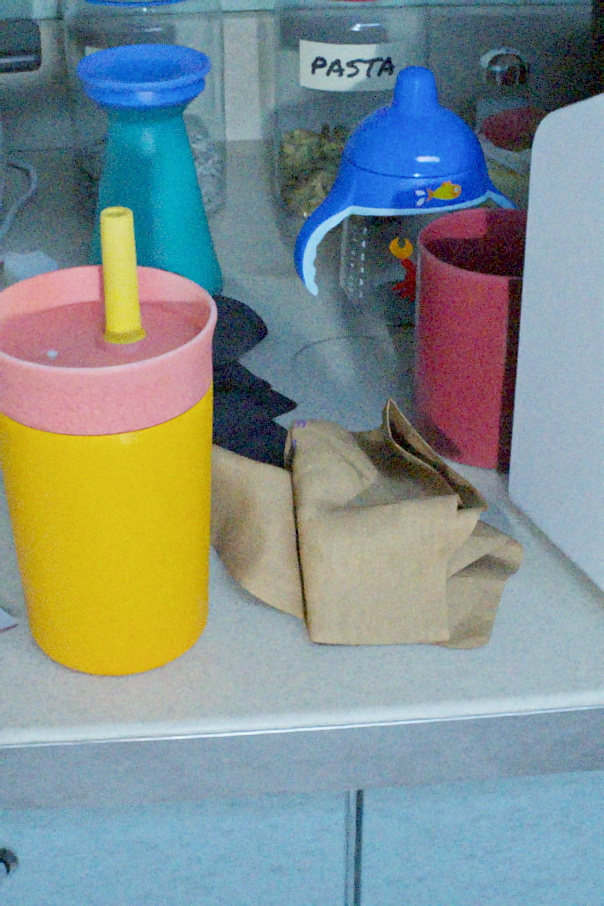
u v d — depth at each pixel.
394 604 0.629
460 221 0.752
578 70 1.111
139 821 0.645
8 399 0.550
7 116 1.086
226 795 0.603
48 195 1.031
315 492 0.638
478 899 0.689
